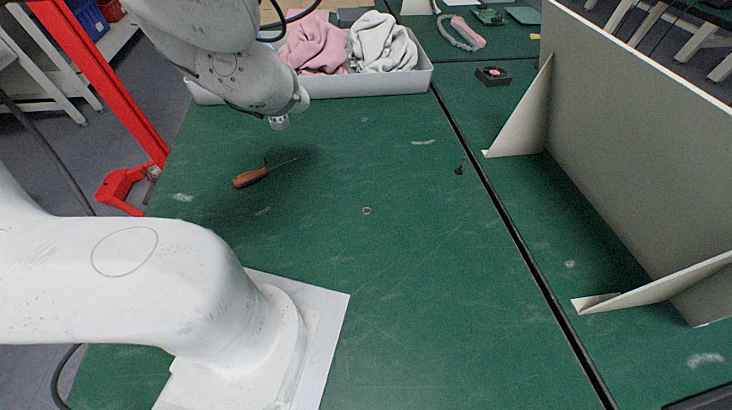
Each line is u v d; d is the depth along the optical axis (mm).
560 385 369
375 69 787
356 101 769
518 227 524
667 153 322
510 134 592
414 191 572
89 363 371
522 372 377
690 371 383
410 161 627
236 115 716
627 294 359
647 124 333
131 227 163
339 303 415
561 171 620
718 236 302
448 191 575
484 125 717
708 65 2688
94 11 2297
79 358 1044
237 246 484
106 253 149
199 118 704
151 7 212
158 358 376
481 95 805
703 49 2915
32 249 150
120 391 353
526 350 394
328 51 722
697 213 316
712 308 352
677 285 352
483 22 1138
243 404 277
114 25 2518
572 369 381
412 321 414
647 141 344
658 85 298
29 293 142
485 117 739
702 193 299
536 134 604
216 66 287
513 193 576
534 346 398
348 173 599
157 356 378
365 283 449
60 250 150
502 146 618
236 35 234
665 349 400
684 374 381
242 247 483
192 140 652
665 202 356
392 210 541
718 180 276
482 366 380
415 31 1077
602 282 460
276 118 696
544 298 443
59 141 1780
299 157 626
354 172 601
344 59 739
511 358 387
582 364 399
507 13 1225
